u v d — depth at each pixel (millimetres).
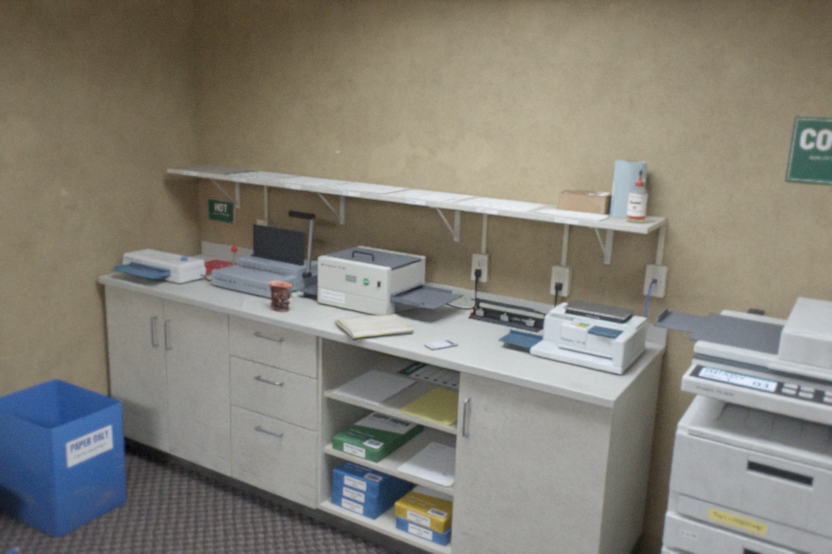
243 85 3673
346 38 3321
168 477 3484
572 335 2595
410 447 3073
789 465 2042
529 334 2751
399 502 2925
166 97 3696
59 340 3400
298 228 3659
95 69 3349
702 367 2204
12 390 3248
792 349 2106
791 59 2464
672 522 2239
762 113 2534
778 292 2609
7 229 3120
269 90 3596
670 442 2901
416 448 3066
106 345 3617
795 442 2097
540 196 2989
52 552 2919
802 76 2457
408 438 3116
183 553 2935
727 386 2089
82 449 3031
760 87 2524
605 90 2784
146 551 2941
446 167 3182
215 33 3703
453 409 2849
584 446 2406
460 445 2650
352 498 3025
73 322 3446
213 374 3240
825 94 2433
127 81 3496
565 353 2593
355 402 2914
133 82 3524
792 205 2538
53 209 3279
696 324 2420
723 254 2678
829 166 2460
